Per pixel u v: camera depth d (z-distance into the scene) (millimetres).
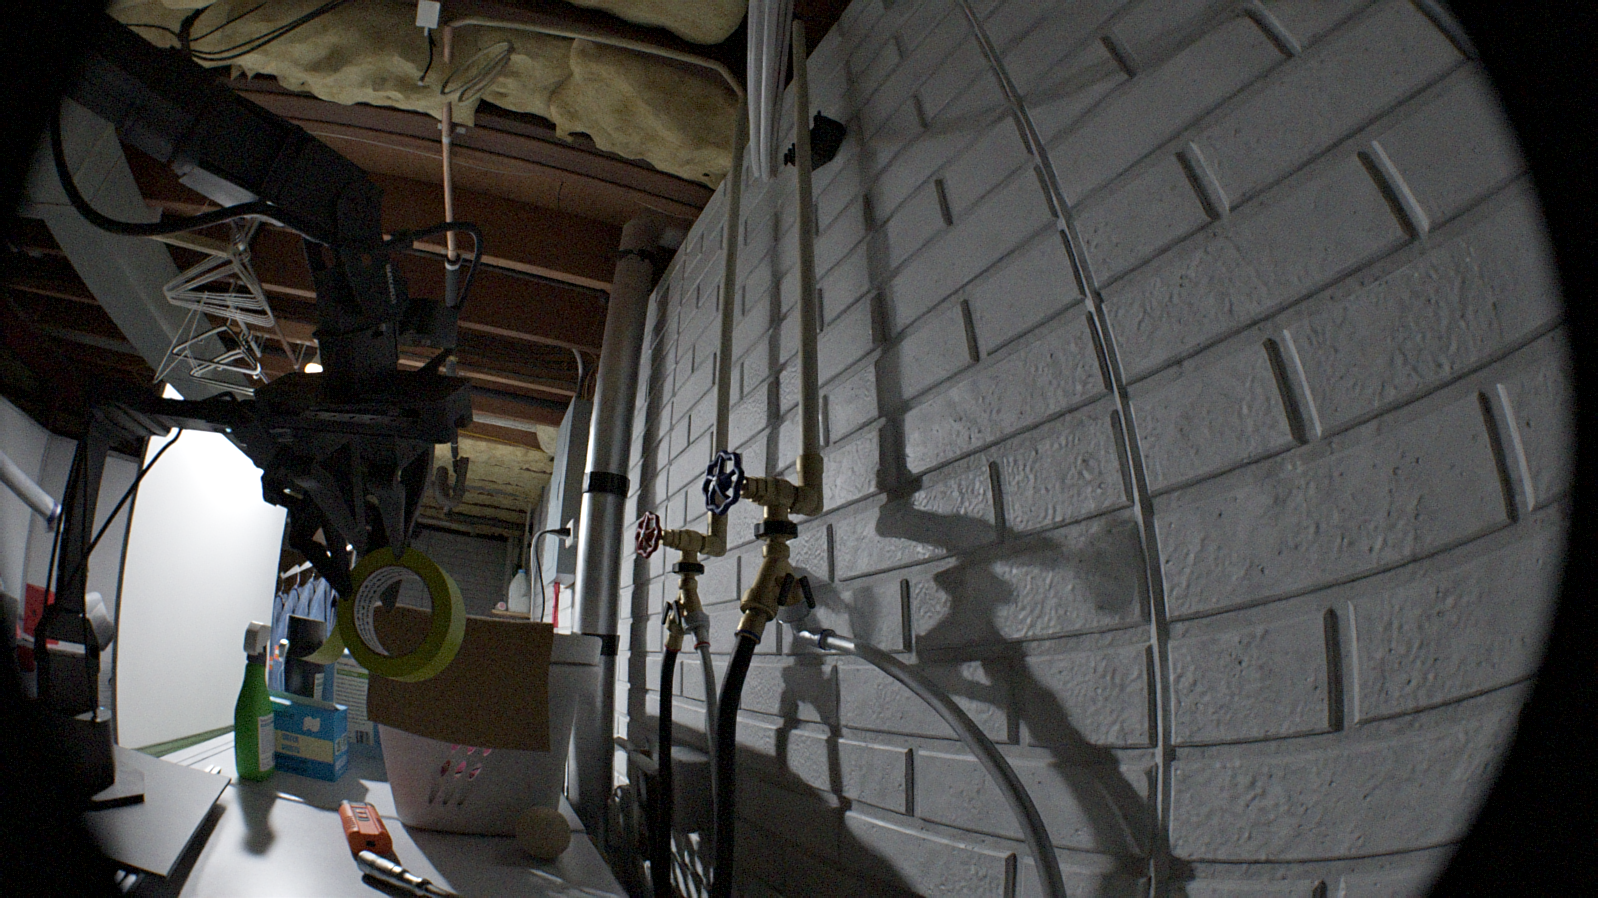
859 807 479
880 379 578
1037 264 413
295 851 360
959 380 482
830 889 473
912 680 377
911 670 385
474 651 618
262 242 1438
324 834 434
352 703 864
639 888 836
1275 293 239
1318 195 210
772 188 934
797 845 547
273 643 1945
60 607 233
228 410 383
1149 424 312
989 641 395
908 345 546
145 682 837
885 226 612
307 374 288
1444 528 137
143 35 482
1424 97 132
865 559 548
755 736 668
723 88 1019
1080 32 376
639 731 1084
